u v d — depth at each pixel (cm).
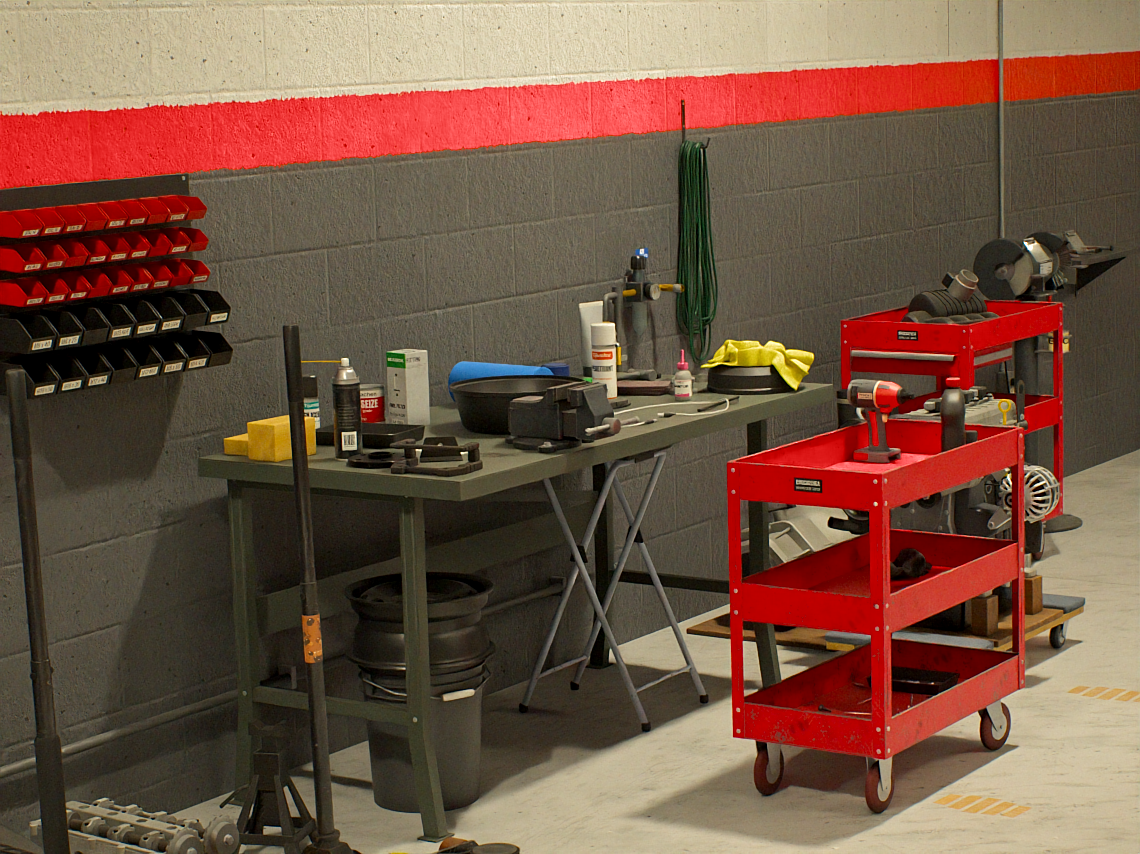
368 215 675.0
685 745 673.5
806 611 606.7
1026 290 937.9
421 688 596.2
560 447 613.6
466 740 622.9
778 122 846.0
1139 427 1113.7
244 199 635.2
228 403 634.8
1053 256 954.0
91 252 585.4
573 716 705.5
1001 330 843.5
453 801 622.9
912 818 605.6
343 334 669.5
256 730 587.1
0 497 574.9
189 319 601.1
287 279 650.1
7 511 576.8
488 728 695.9
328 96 659.0
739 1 821.5
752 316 839.6
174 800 627.2
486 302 719.8
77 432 593.2
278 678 650.2
